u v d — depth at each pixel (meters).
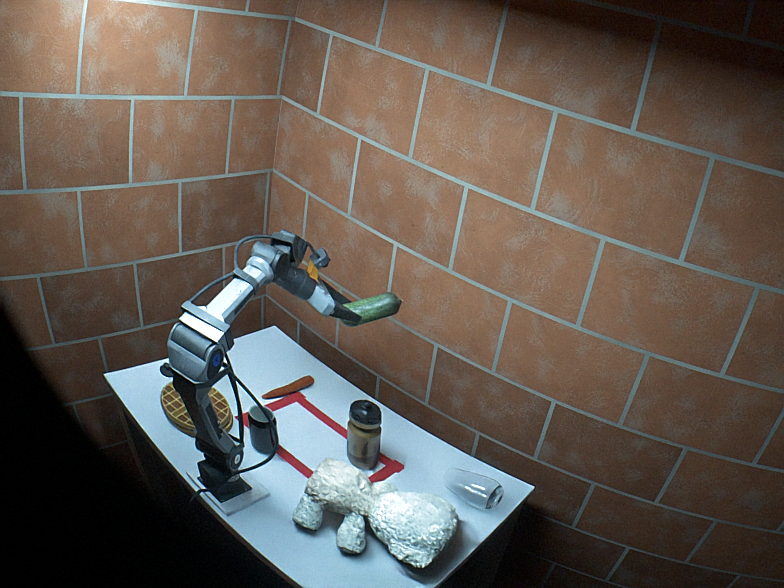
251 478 0.727
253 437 0.827
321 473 0.734
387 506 0.722
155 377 0.884
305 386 1.127
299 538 0.629
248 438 0.858
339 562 0.606
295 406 1.046
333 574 0.566
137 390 0.802
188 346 0.626
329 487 0.709
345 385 1.210
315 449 0.923
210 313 0.701
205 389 0.615
